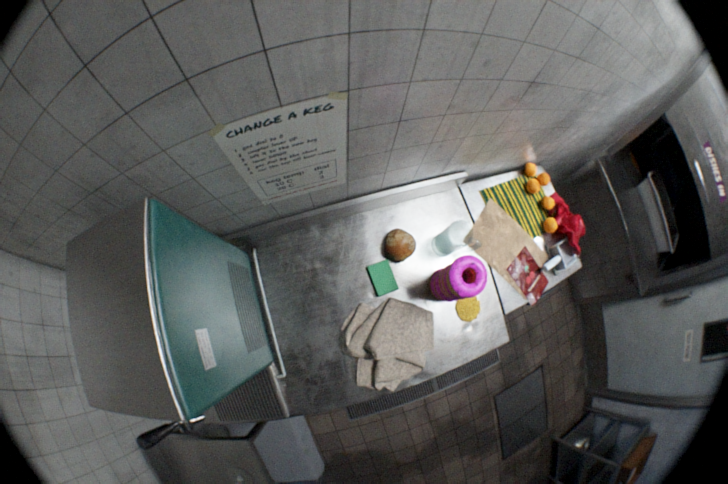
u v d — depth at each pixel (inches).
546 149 29.74
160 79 7.63
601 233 45.27
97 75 5.17
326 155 18.77
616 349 39.83
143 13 4.27
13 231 6.49
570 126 23.36
